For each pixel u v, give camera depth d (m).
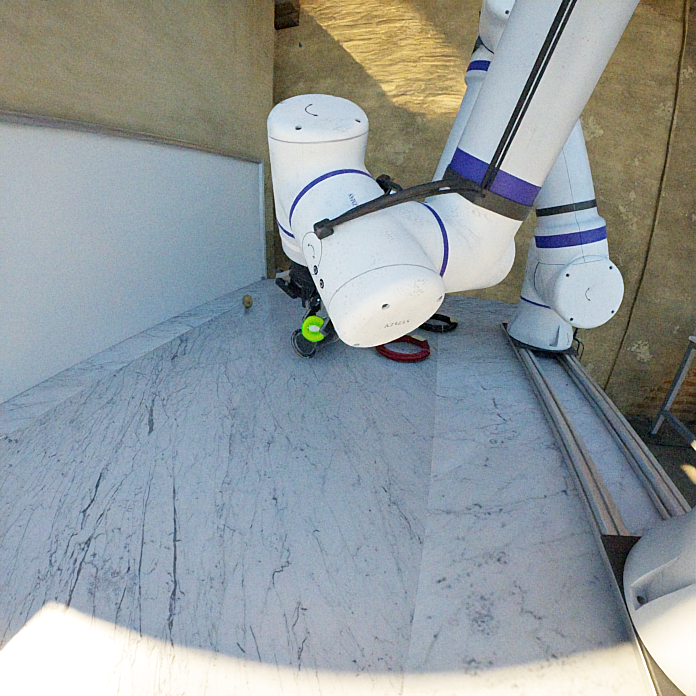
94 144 0.604
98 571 0.249
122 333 0.825
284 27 1.374
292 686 0.184
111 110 0.638
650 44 0.925
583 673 0.173
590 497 0.331
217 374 0.671
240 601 0.250
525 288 0.784
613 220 1.352
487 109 0.224
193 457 0.433
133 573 0.257
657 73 0.972
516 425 0.522
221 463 0.428
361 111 0.257
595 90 1.117
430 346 0.842
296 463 0.439
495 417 0.546
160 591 0.245
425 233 0.260
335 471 0.427
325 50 1.399
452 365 0.741
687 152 1.120
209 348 0.796
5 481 0.324
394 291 0.215
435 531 0.335
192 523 0.328
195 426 0.501
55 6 0.404
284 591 0.265
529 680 0.177
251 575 0.277
